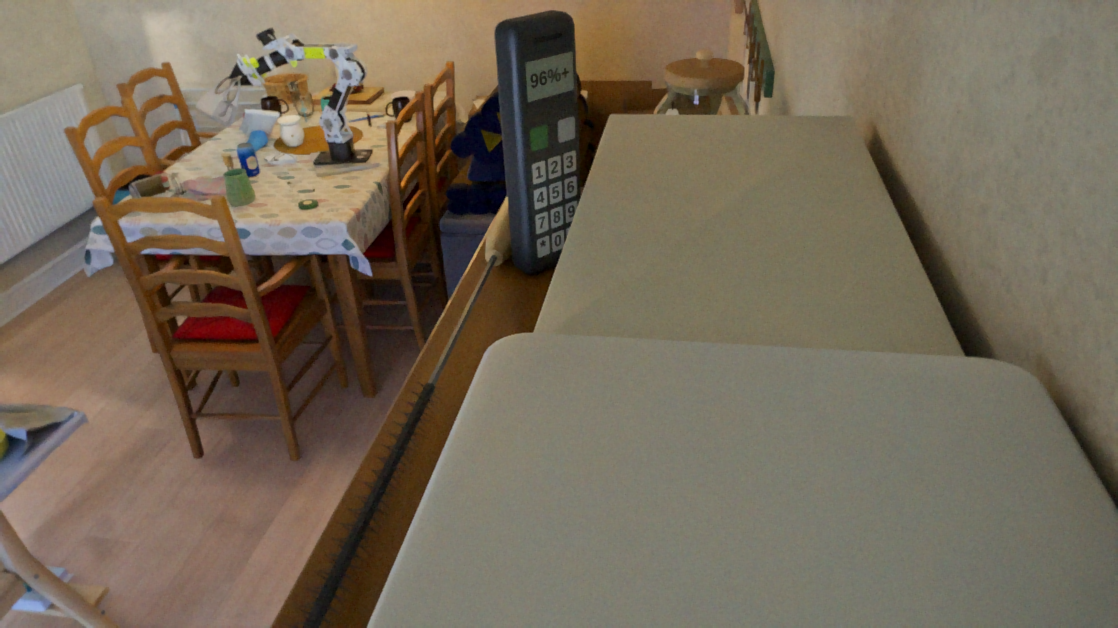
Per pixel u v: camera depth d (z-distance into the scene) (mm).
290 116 3262
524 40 429
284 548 2425
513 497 224
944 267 381
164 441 2893
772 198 447
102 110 3065
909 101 459
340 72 2834
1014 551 200
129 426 2978
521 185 473
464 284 506
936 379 262
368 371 2986
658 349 284
